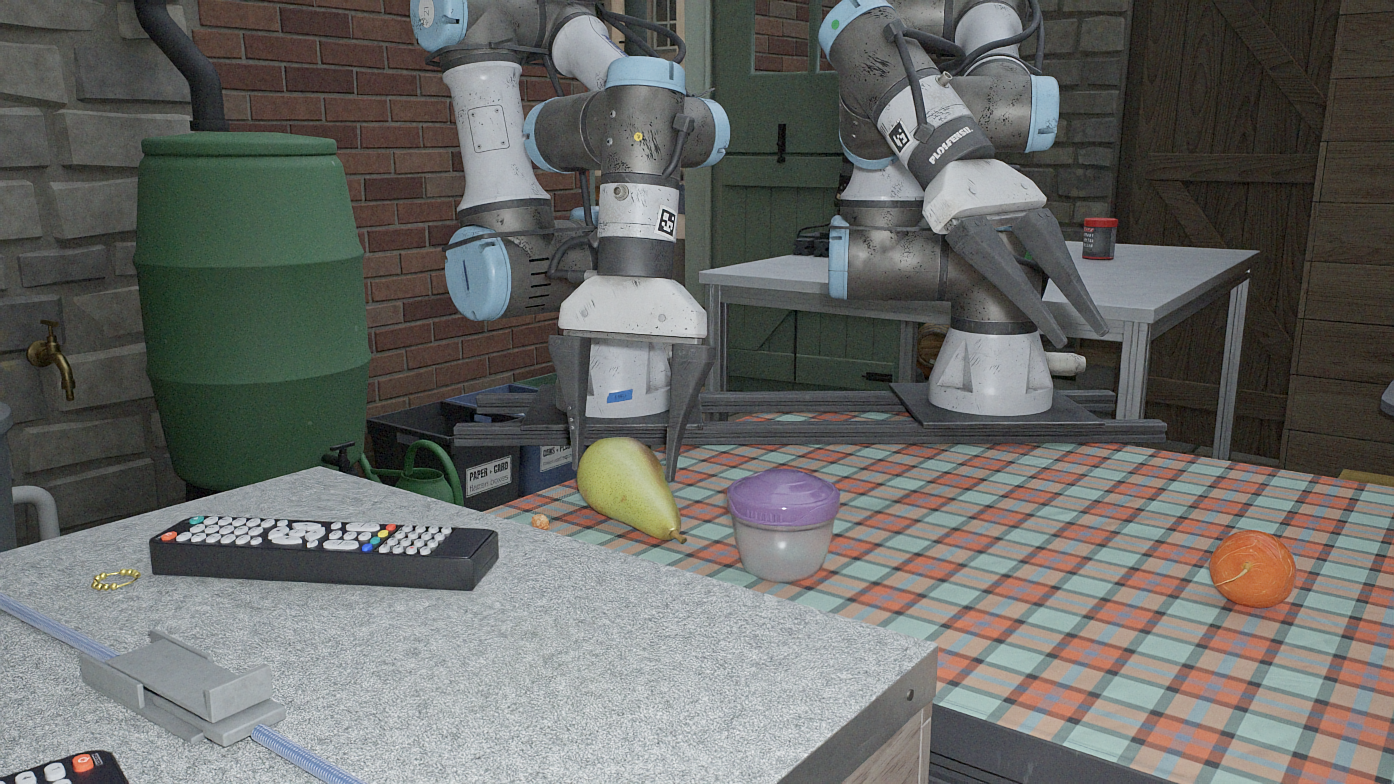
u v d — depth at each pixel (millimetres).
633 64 856
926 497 969
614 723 477
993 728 603
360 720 481
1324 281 2286
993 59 977
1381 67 2167
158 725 478
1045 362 1166
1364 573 809
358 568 613
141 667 497
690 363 865
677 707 490
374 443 3345
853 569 810
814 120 4406
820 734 469
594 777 438
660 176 865
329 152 2571
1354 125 2209
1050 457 1089
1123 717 609
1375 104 2183
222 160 2396
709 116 1008
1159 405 4039
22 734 473
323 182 2527
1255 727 601
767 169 4536
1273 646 694
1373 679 654
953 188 808
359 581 615
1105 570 810
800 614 584
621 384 1128
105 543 687
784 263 2653
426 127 3410
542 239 1050
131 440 2812
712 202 4738
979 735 609
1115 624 723
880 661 533
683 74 877
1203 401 3914
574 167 944
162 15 2634
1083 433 1137
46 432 2641
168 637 526
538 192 1054
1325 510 940
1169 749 579
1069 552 844
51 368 2646
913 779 551
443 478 3007
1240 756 573
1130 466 1060
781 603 598
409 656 538
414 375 3501
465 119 1047
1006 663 669
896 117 859
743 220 4650
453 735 468
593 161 915
